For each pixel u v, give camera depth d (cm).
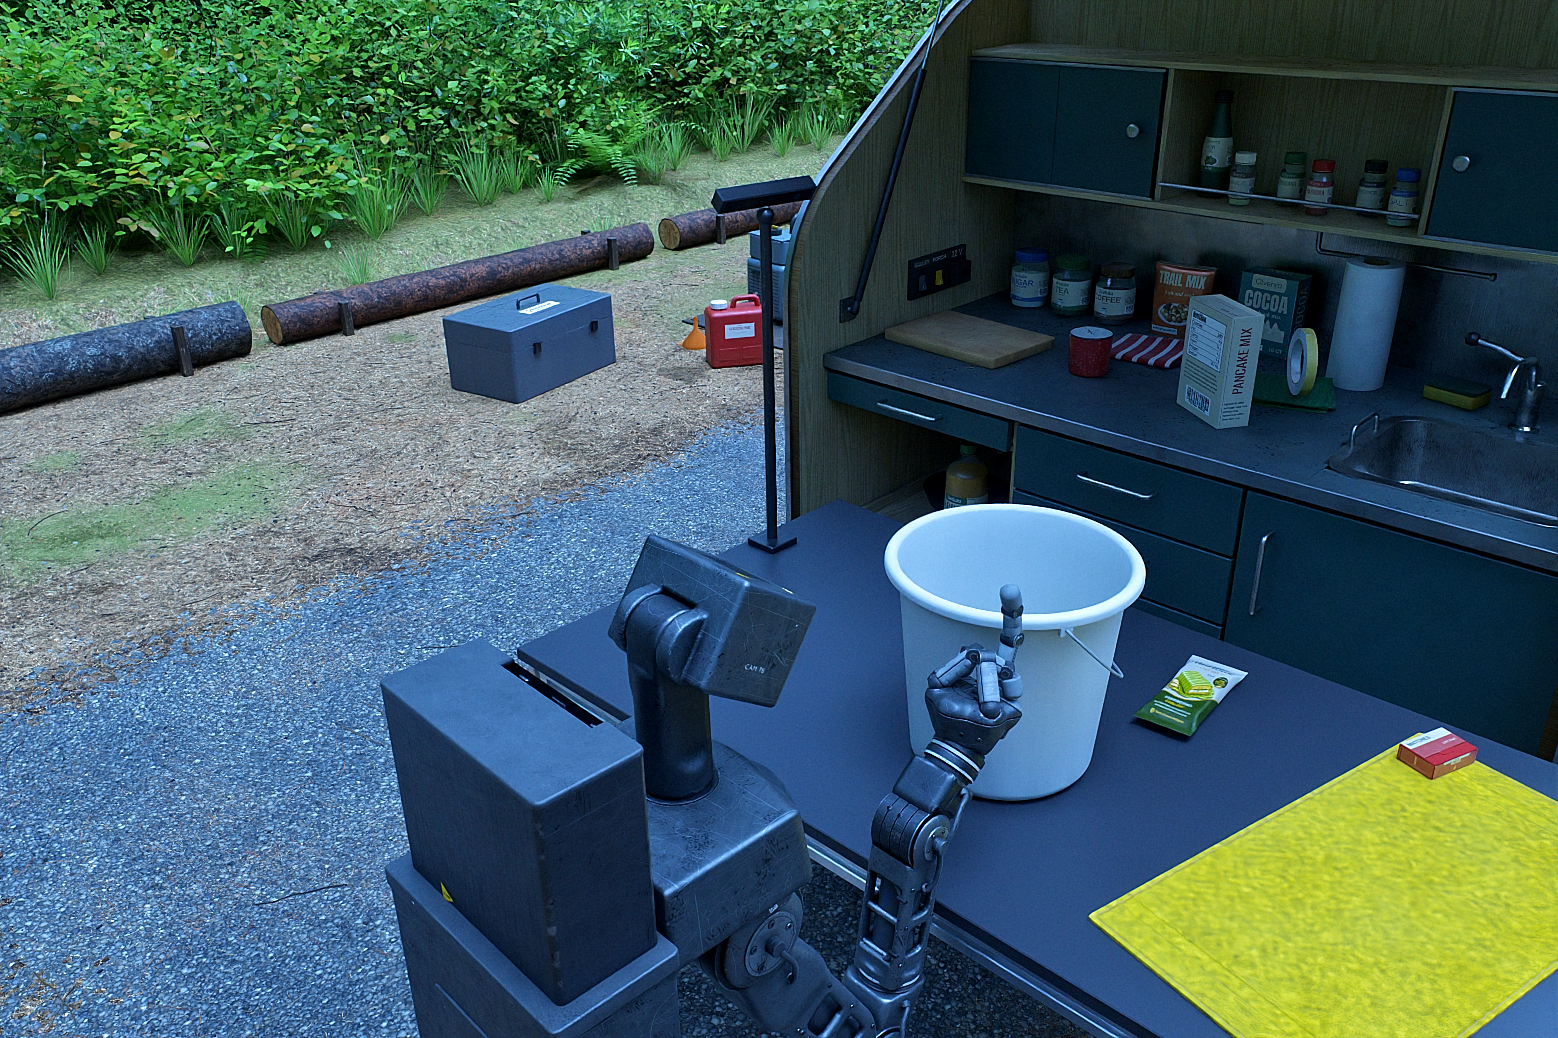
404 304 610.6
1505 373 236.9
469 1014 96.0
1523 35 218.0
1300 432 219.8
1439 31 226.4
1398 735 161.8
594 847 83.6
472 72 741.3
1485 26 221.4
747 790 101.4
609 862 85.1
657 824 97.8
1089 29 271.9
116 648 338.2
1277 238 258.1
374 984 229.5
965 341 263.0
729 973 108.1
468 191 730.7
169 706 312.7
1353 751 158.9
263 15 874.6
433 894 96.6
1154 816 148.3
